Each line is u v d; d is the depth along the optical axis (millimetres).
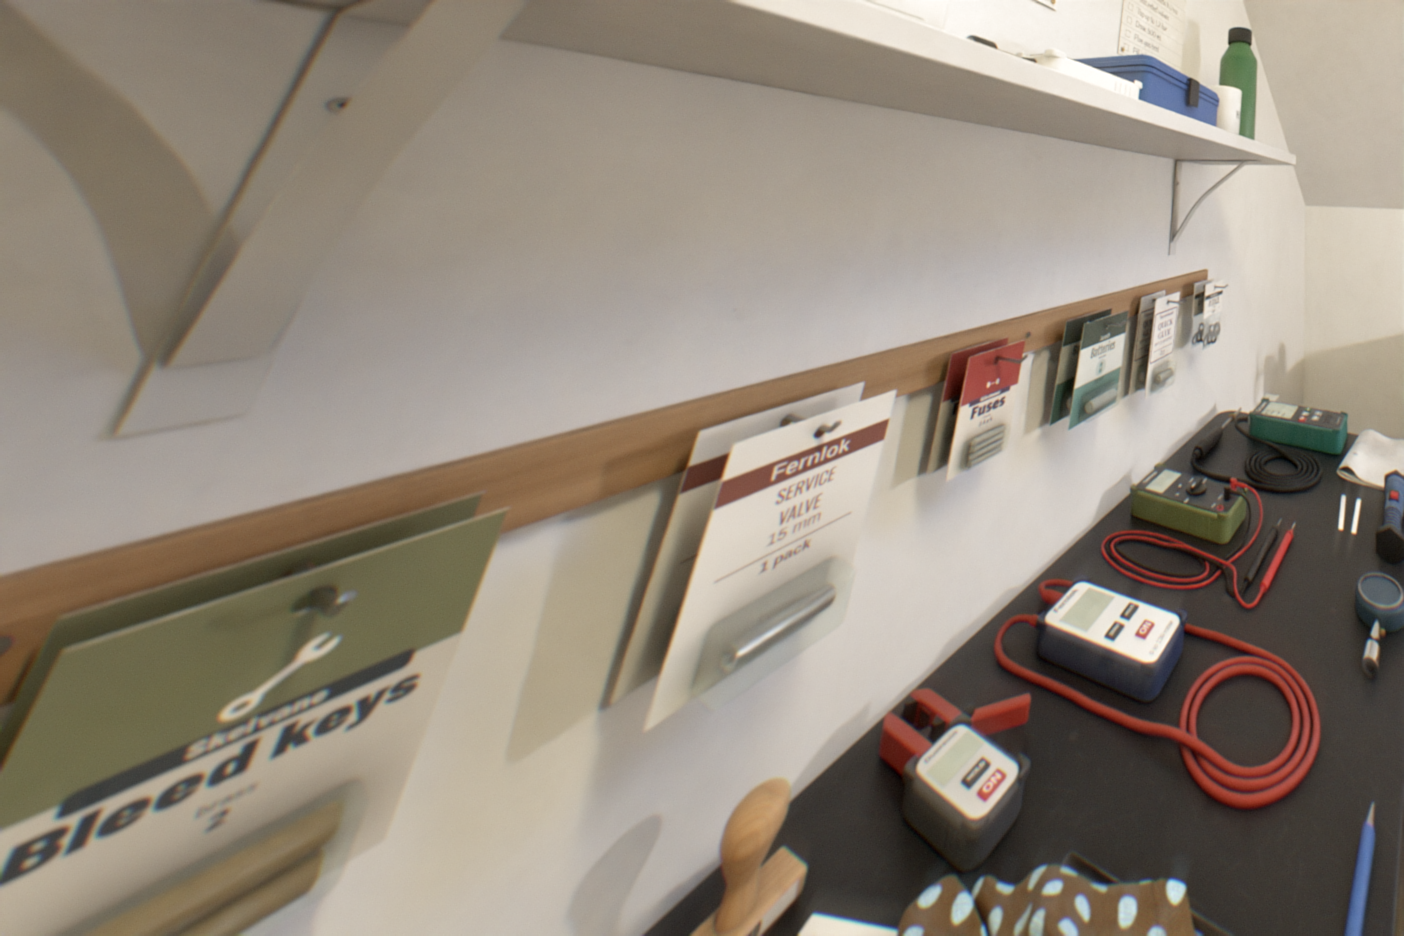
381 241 244
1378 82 1424
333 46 234
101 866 168
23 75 183
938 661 488
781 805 312
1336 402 1668
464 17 195
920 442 483
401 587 215
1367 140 1577
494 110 275
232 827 186
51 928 162
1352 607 561
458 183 263
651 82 330
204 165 210
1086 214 724
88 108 192
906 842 347
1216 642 511
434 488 247
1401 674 483
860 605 428
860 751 402
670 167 336
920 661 472
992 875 331
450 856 252
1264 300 1401
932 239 505
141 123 200
